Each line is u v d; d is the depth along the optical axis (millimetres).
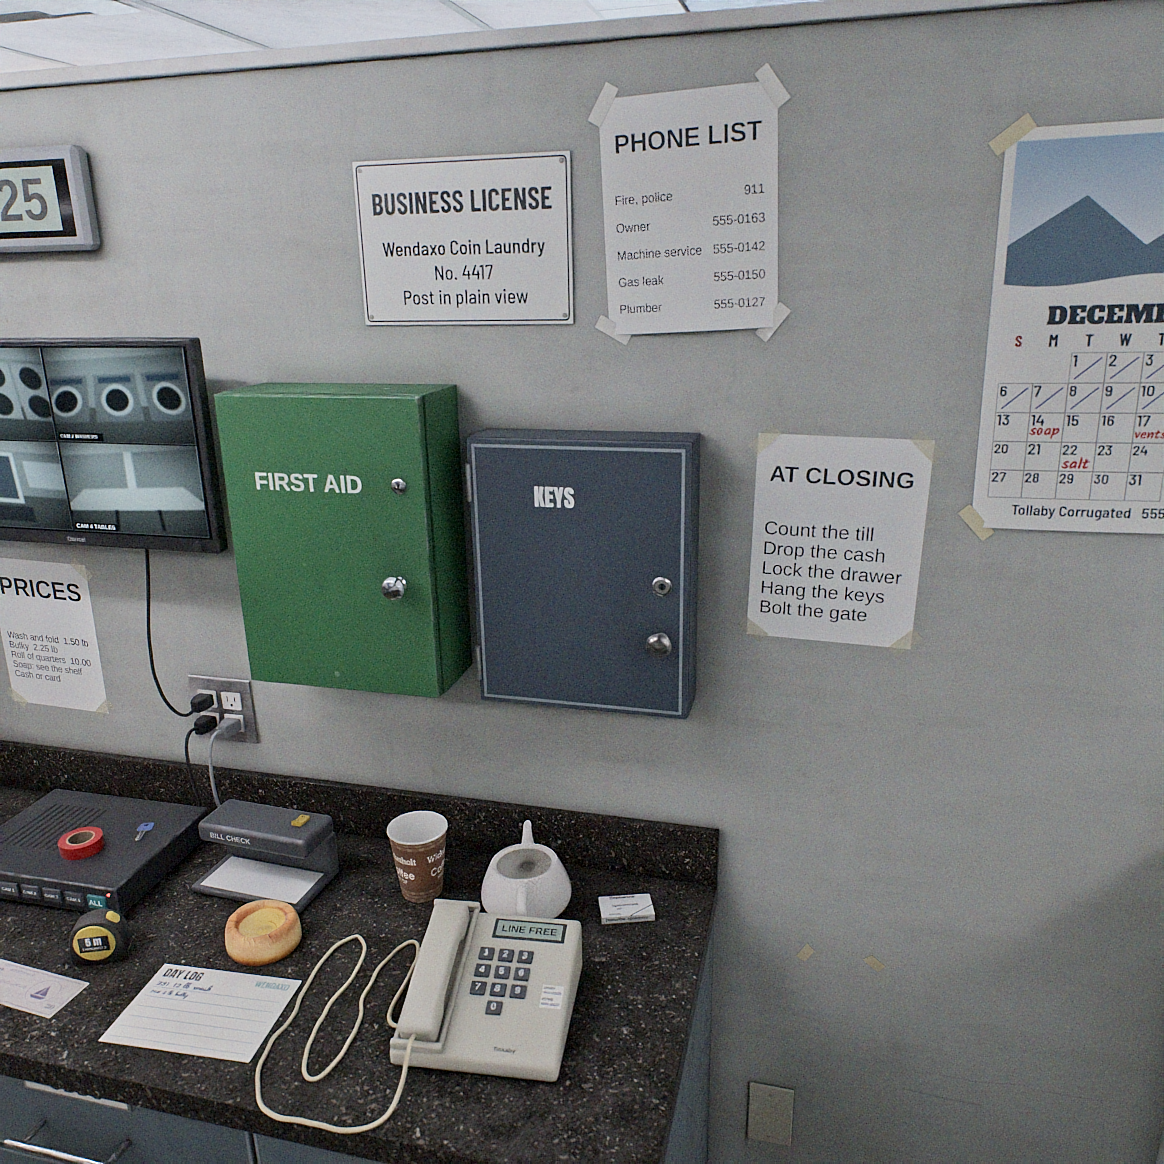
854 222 1163
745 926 1497
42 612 1672
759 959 1508
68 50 2515
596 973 1293
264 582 1380
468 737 1525
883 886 1416
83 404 1414
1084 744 1279
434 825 1479
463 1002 1183
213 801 1678
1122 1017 1380
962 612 1268
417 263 1313
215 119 1330
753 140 1164
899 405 1212
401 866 1427
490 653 1377
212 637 1596
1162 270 1095
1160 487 1160
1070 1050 1417
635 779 1470
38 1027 1221
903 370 1199
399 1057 1138
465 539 1423
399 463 1269
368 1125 1063
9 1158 1295
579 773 1492
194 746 1676
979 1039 1451
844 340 1206
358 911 1429
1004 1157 1501
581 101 1202
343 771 1608
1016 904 1371
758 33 1130
